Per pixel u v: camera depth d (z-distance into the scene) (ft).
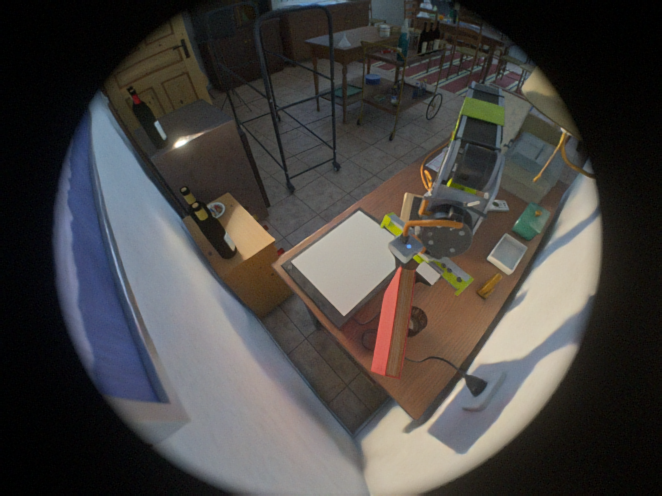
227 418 0.651
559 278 1.487
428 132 8.269
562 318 1.081
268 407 1.093
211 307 1.626
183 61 6.135
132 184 1.874
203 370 0.764
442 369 1.846
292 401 1.717
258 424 0.820
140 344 0.384
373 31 7.891
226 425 0.612
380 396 3.842
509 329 1.708
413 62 6.245
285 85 11.296
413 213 2.680
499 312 2.291
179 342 0.752
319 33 12.248
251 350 1.817
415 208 2.721
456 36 9.320
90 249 0.439
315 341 4.434
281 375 2.213
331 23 4.155
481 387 1.274
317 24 11.806
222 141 4.111
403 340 1.243
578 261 1.338
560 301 1.241
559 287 1.389
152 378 0.351
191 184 4.203
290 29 11.111
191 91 6.876
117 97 5.538
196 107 4.433
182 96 6.783
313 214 6.262
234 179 4.786
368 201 2.958
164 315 0.794
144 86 5.878
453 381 1.912
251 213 5.694
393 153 7.607
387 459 1.614
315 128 8.703
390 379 1.834
